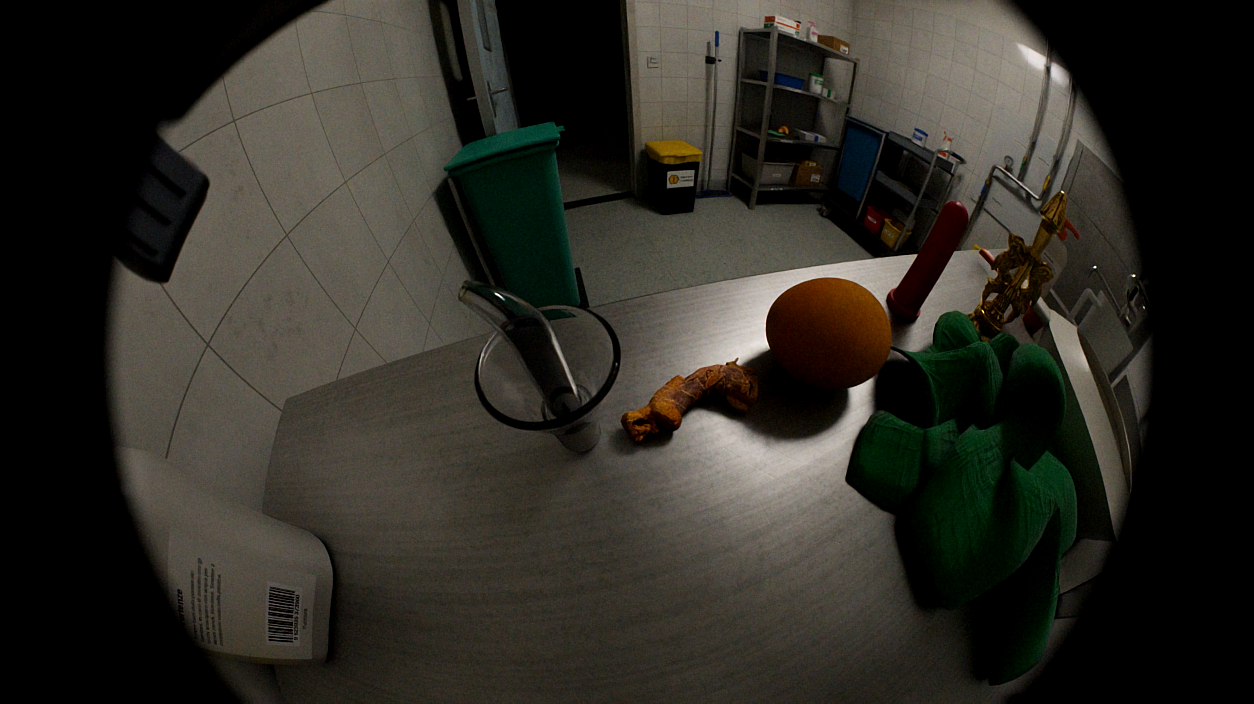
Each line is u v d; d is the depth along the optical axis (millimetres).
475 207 821
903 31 623
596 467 137
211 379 88
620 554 111
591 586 103
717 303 198
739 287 208
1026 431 63
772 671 69
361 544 103
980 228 971
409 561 103
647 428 136
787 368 141
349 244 353
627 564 108
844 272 219
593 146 3506
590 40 4531
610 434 147
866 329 110
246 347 143
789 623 83
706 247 1776
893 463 108
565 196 2393
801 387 155
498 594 98
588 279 1631
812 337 120
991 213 828
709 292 205
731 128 1901
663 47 1315
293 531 77
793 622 83
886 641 61
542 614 94
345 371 325
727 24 1171
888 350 117
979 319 150
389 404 161
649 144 1805
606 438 145
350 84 250
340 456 136
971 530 62
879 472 111
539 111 3456
